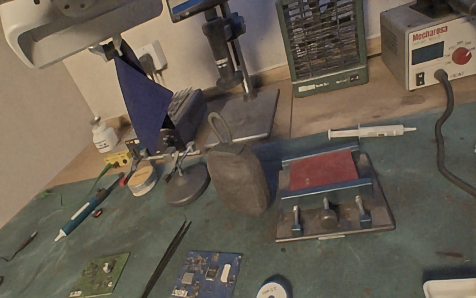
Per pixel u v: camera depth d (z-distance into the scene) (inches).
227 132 12.92
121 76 16.38
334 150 14.33
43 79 32.91
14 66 29.93
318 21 20.95
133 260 15.33
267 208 14.71
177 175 19.55
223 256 13.15
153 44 30.03
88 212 21.17
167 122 19.18
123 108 37.52
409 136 14.96
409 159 13.65
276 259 12.01
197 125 26.53
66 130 34.89
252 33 28.35
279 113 23.16
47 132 32.45
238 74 21.90
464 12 13.97
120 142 32.57
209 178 19.13
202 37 29.80
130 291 13.61
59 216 23.03
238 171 12.79
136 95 16.69
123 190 22.46
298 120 21.05
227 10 22.88
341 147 14.28
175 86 33.79
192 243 14.68
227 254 13.16
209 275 12.49
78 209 22.75
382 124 16.68
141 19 14.57
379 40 24.76
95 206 21.69
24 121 30.12
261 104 24.72
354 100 20.30
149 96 16.85
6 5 11.21
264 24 27.61
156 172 22.81
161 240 15.82
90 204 21.34
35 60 12.82
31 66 12.92
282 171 16.11
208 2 19.29
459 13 15.53
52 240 20.33
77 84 37.22
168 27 30.08
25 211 26.60
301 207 13.04
